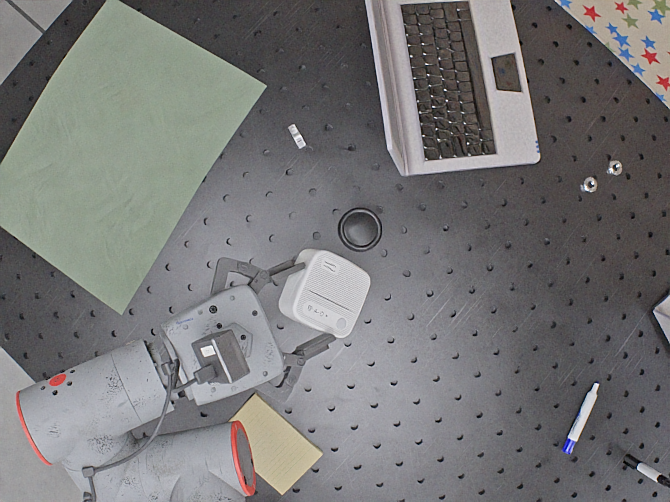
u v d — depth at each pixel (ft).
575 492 2.814
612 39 2.788
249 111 2.878
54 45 2.902
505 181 2.857
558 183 2.855
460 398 2.826
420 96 2.825
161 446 1.651
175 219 2.856
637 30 2.565
